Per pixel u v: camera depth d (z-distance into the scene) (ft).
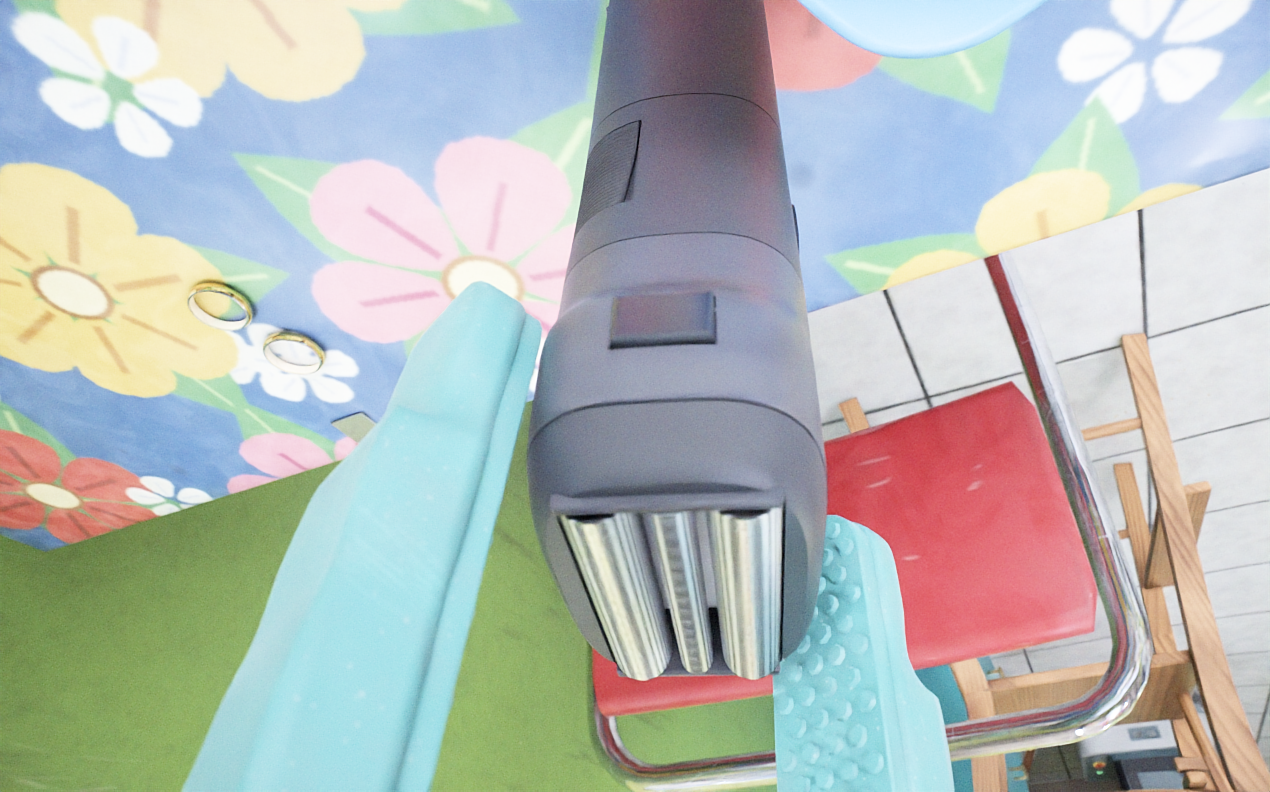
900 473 1.801
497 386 0.300
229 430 1.191
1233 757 3.474
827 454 1.921
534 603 3.575
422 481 0.252
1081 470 1.666
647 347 0.295
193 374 1.088
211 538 2.224
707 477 0.270
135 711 1.886
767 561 0.301
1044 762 12.810
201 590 2.146
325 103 0.762
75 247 0.906
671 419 0.277
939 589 1.642
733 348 0.292
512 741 3.160
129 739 1.856
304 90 0.751
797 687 0.394
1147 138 0.780
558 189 0.839
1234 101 0.745
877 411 5.291
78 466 1.281
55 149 0.800
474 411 0.285
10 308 0.987
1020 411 1.703
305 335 1.023
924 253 0.904
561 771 3.391
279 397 1.126
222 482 1.309
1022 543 1.586
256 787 0.175
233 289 0.953
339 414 1.156
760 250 0.377
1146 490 6.061
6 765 1.664
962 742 1.539
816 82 0.741
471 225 0.877
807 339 0.337
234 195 0.848
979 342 4.747
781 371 0.294
